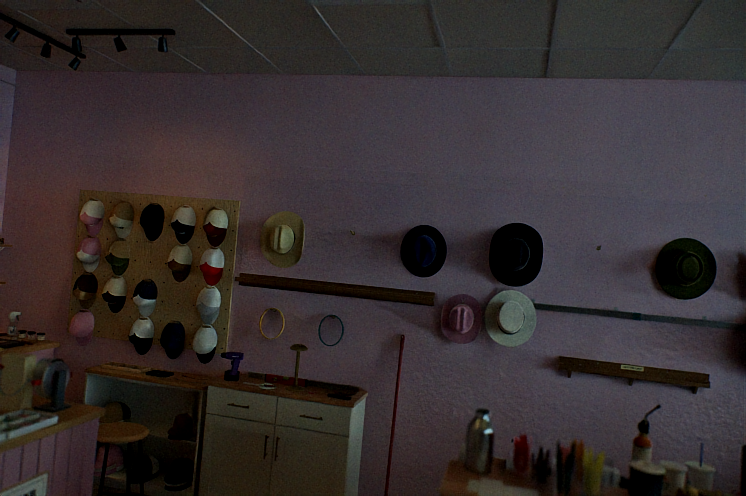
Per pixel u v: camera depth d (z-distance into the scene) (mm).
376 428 4013
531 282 3804
